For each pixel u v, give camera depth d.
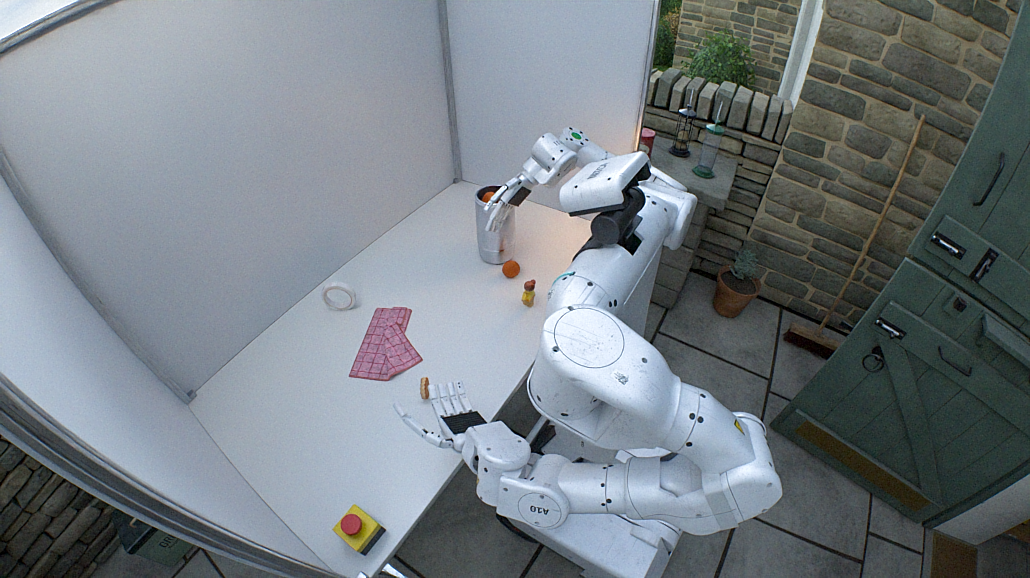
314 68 0.900
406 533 0.707
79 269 0.571
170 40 0.572
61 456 0.160
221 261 0.885
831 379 1.249
